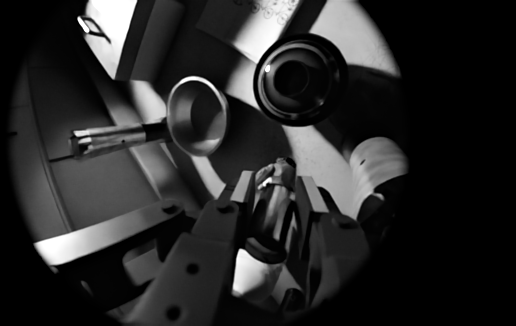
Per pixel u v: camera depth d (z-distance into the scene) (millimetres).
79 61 661
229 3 327
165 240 57
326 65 198
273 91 240
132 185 444
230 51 358
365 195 88
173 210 60
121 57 387
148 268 57
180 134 440
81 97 542
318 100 211
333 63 198
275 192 95
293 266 354
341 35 238
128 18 341
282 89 228
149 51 424
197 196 499
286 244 71
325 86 203
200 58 407
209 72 399
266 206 87
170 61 468
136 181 458
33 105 429
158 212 59
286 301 337
